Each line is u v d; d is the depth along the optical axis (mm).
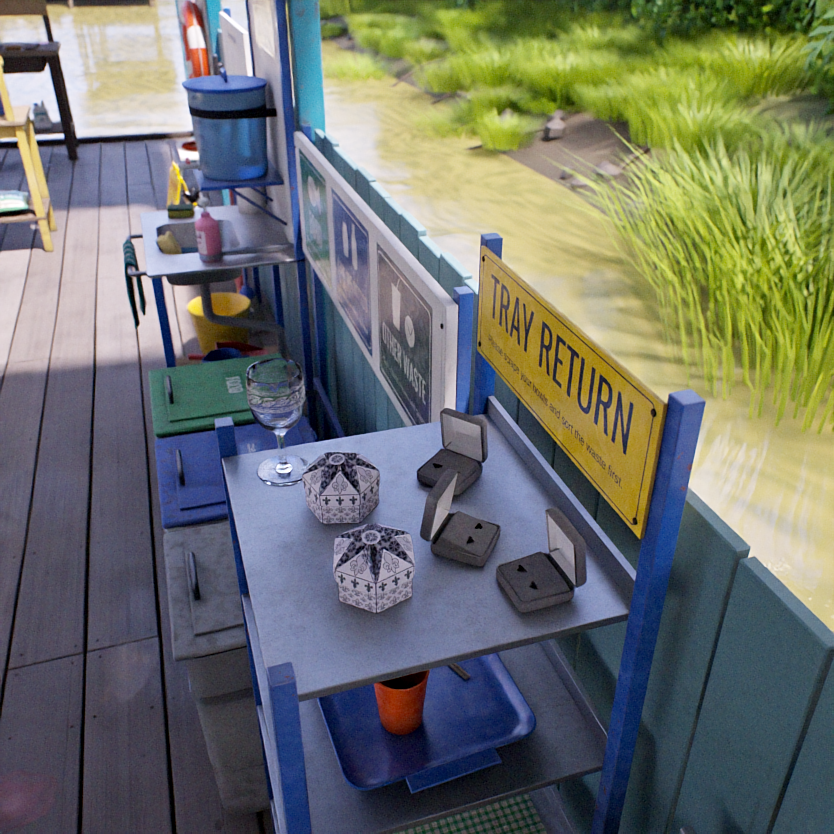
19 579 2639
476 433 1125
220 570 1786
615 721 987
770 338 4585
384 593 904
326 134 2410
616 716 982
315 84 2487
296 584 951
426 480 1114
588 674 1223
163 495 2032
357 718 1101
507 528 1039
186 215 3152
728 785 915
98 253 5246
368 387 2377
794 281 4952
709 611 894
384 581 891
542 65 9789
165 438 2255
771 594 790
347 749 1059
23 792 1993
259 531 1033
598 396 885
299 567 976
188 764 2056
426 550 1002
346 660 854
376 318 1806
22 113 4970
